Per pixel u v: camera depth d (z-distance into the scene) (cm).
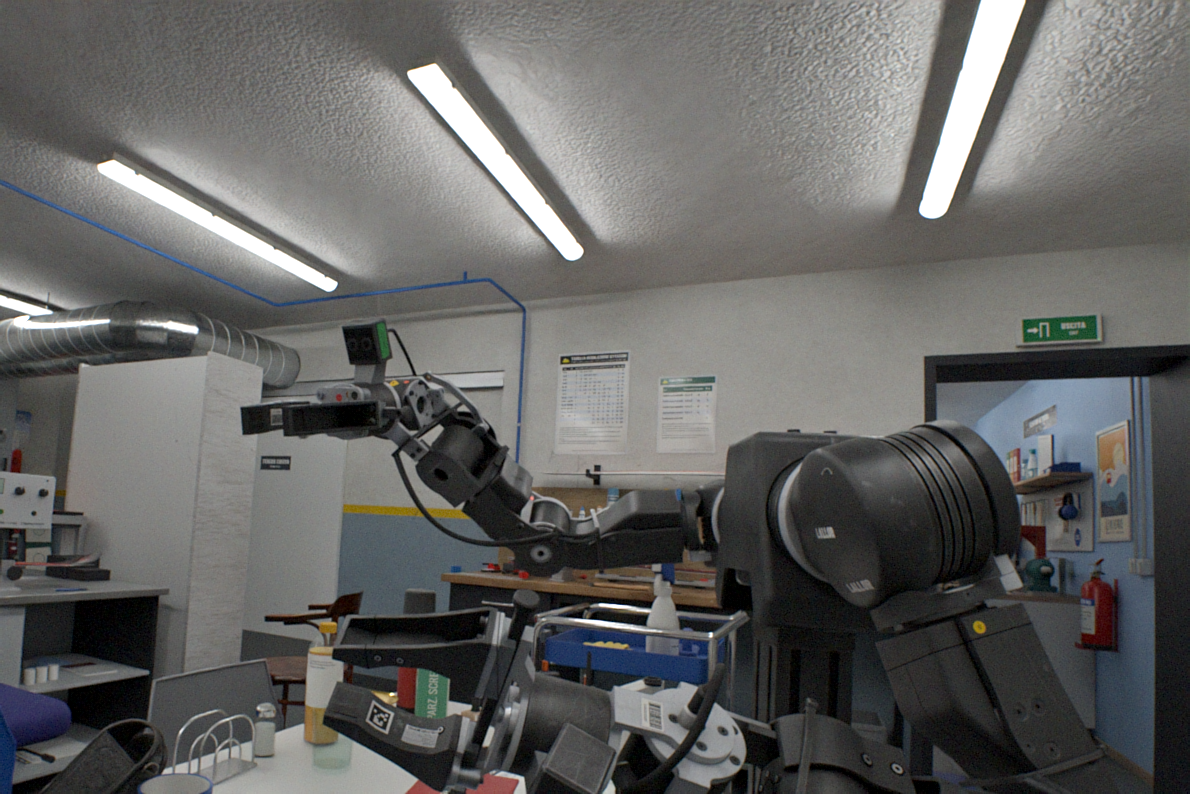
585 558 75.6
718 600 64.3
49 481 311.5
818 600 51.0
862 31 191.8
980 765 38.6
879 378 350.3
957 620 38.2
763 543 53.2
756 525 54.5
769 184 280.7
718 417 384.1
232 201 324.5
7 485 294.3
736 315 385.5
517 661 35.6
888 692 333.5
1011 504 38.5
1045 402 522.2
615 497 394.6
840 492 41.2
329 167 288.5
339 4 194.8
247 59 220.9
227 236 345.6
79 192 321.5
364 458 497.4
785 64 208.3
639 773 36.9
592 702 37.2
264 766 111.7
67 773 75.7
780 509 50.3
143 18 203.2
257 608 521.4
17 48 218.3
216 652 330.2
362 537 490.9
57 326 443.0
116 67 227.1
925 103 221.1
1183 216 277.3
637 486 400.2
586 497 411.2
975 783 38.6
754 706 59.9
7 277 449.9
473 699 147.2
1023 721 35.6
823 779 35.8
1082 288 315.0
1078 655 418.9
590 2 188.9
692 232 330.2
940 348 339.3
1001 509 38.6
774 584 51.8
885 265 352.6
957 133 222.7
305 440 517.6
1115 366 318.6
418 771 40.5
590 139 257.0
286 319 515.9
